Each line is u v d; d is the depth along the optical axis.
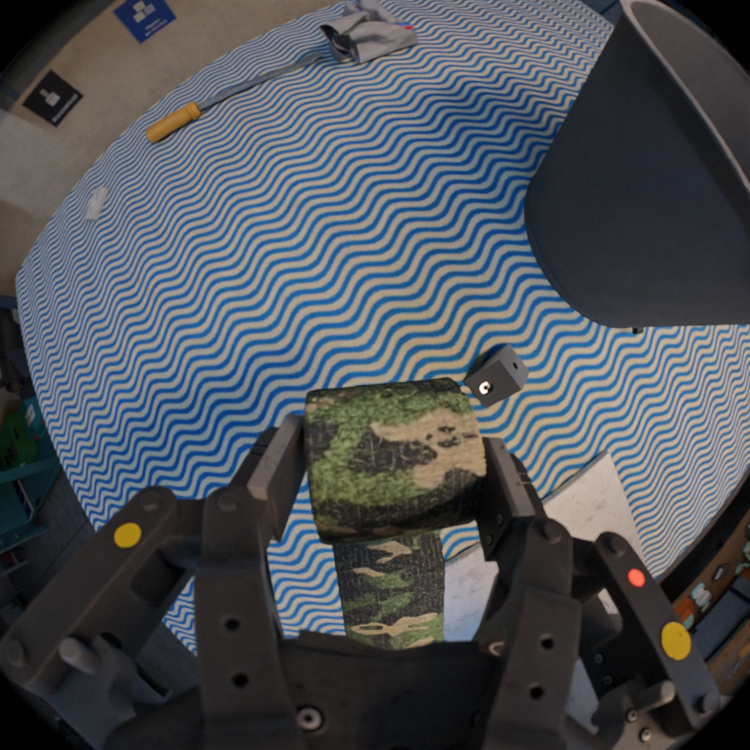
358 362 0.331
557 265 0.278
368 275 0.328
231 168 0.334
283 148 0.329
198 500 0.064
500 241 0.319
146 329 0.346
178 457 0.348
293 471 0.086
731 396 0.298
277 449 0.081
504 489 0.074
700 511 0.306
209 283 0.339
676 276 0.142
